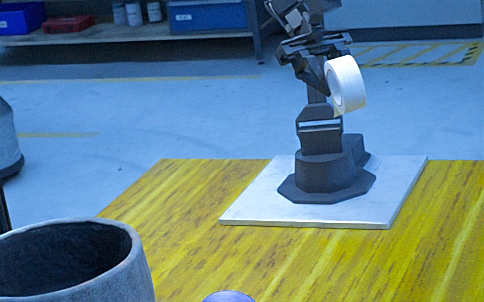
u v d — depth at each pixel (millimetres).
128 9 7374
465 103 5634
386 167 2502
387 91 6001
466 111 5518
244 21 6794
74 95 6794
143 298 1873
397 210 2286
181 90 6572
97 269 2064
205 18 6883
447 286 1968
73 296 1767
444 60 6401
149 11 7390
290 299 2004
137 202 2555
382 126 5481
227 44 7458
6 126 5393
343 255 2144
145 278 1892
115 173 5377
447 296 1934
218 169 2685
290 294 2023
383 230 2226
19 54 8029
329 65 1895
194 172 2688
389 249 2141
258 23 6778
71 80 7137
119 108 6400
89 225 2035
